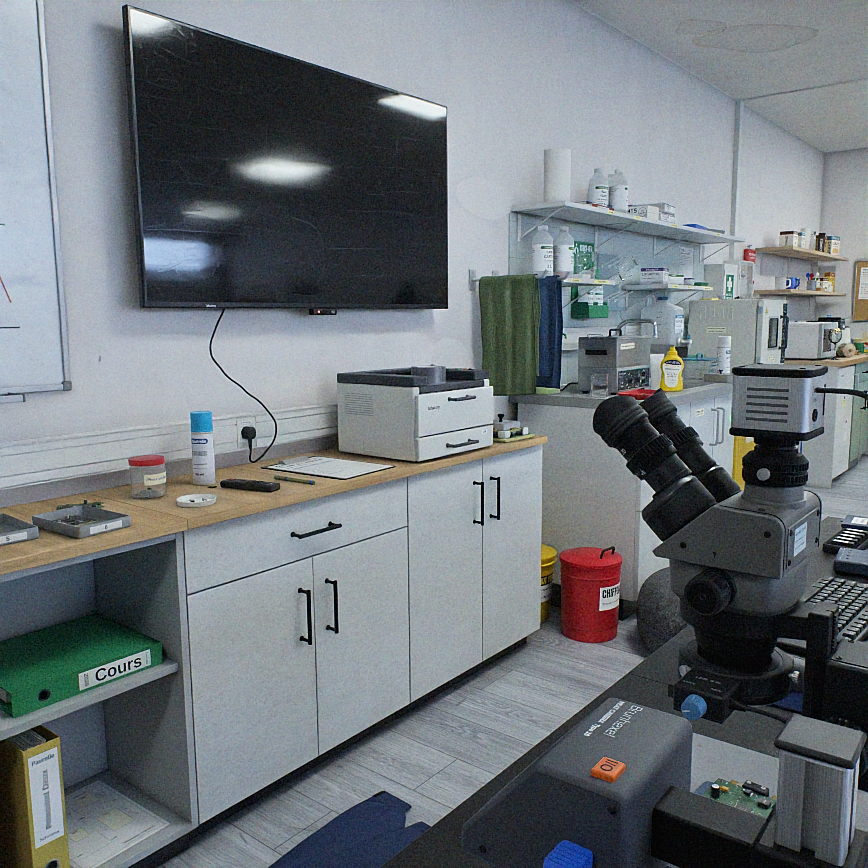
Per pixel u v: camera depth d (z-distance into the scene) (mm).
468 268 3168
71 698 1625
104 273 2004
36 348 1877
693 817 386
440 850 742
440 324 3060
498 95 3226
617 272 4129
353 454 2534
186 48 2030
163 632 1816
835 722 612
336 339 2643
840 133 6294
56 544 1547
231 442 2292
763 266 5989
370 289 2621
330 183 2447
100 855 1727
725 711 638
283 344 2470
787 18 3834
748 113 5469
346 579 2168
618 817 368
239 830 1948
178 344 2184
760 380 639
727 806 394
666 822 389
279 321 2450
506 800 406
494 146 3234
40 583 1886
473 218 3166
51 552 1509
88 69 1930
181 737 1820
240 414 2344
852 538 1688
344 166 2486
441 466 2420
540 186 3523
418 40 2830
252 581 1916
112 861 1709
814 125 6019
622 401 700
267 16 2321
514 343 3077
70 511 1745
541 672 2798
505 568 2783
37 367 1883
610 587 3019
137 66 1933
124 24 1911
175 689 1812
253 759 1965
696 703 634
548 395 3338
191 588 1783
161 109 1991
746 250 5597
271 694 1993
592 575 2996
